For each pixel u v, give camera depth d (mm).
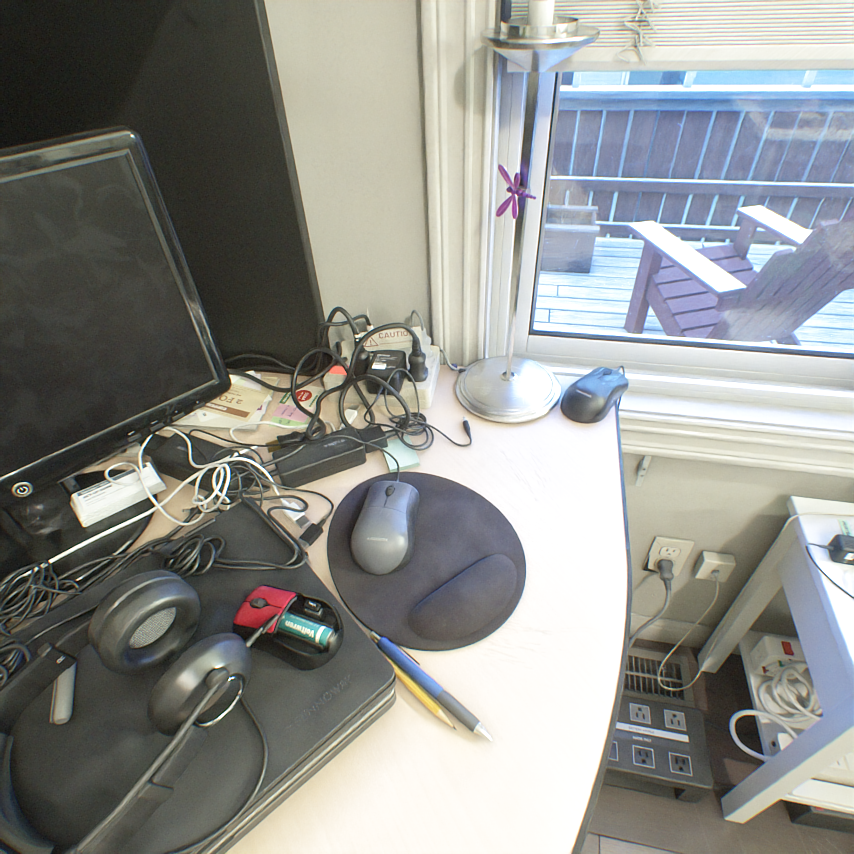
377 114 633
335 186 701
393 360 724
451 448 698
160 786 356
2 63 598
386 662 446
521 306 868
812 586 812
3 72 604
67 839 366
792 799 901
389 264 760
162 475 682
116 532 602
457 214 683
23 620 542
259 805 388
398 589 547
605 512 613
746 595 1019
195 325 599
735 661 1224
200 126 601
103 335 543
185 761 369
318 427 700
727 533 991
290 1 576
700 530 1000
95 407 571
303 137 667
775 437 818
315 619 471
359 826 406
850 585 753
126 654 408
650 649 1251
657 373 891
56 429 555
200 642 383
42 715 426
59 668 430
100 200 488
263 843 401
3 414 516
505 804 412
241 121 589
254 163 617
